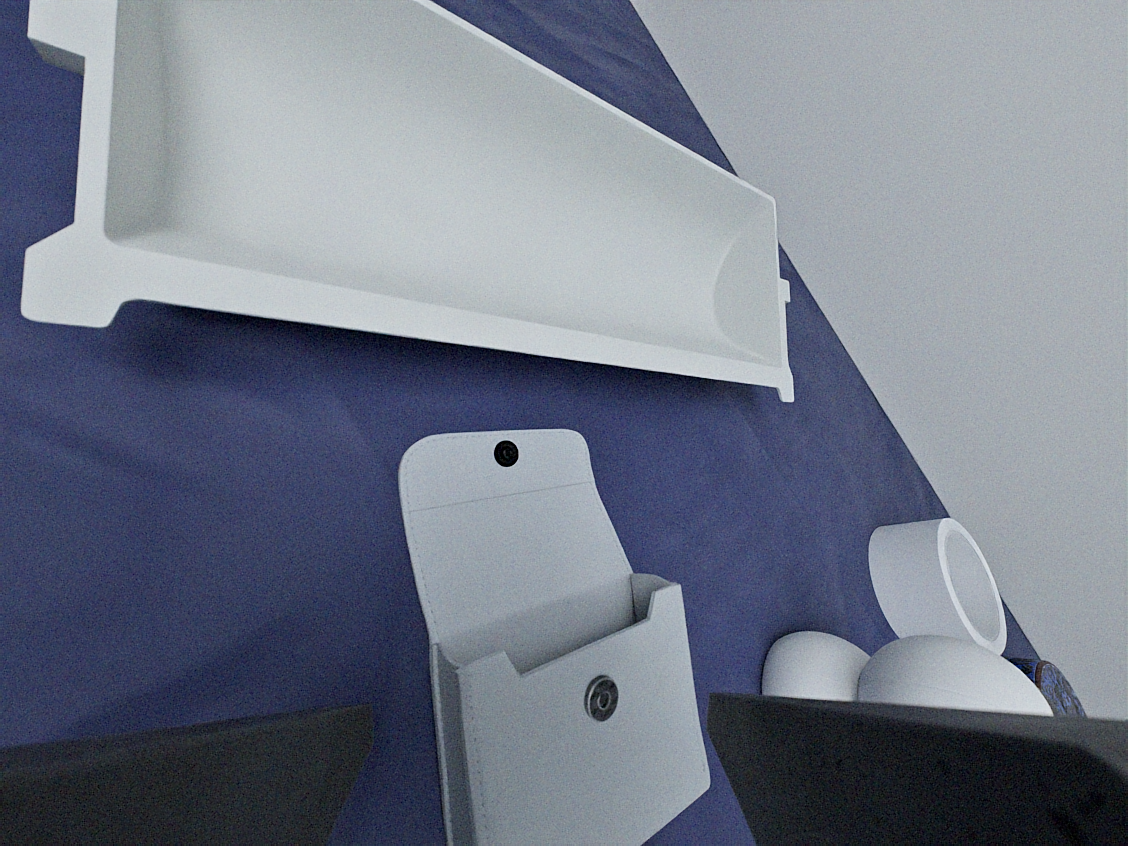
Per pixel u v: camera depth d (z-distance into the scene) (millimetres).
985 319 390
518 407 218
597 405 248
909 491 443
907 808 50
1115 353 348
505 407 214
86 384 134
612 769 147
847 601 318
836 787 62
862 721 57
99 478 129
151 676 122
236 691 130
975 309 392
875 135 386
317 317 140
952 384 426
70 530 123
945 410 439
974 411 424
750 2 403
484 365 215
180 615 129
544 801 132
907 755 50
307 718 77
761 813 84
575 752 140
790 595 285
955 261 387
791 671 232
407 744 148
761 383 278
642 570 226
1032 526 434
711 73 447
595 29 403
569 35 373
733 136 458
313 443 163
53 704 111
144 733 59
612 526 214
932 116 358
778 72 411
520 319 183
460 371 207
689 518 258
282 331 170
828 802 64
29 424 125
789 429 355
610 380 260
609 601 193
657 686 164
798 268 472
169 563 131
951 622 306
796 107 414
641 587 196
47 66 157
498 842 123
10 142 144
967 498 460
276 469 154
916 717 53
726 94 446
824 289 464
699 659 227
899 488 432
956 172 363
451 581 163
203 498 140
